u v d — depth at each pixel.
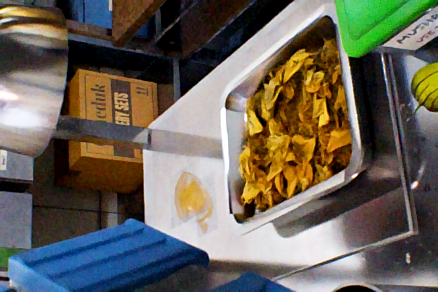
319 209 0.813
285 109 0.848
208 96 1.072
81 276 0.113
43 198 2.997
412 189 0.702
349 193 0.772
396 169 0.715
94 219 3.077
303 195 0.782
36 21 0.655
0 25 0.644
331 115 0.782
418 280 0.681
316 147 0.802
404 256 0.700
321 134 0.803
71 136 1.181
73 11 3.055
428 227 0.678
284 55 0.864
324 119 0.776
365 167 0.743
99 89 2.779
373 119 0.753
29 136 0.659
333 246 0.784
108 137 1.202
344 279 0.771
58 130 1.162
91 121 1.196
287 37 0.846
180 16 2.490
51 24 0.659
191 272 0.124
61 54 0.647
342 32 0.705
